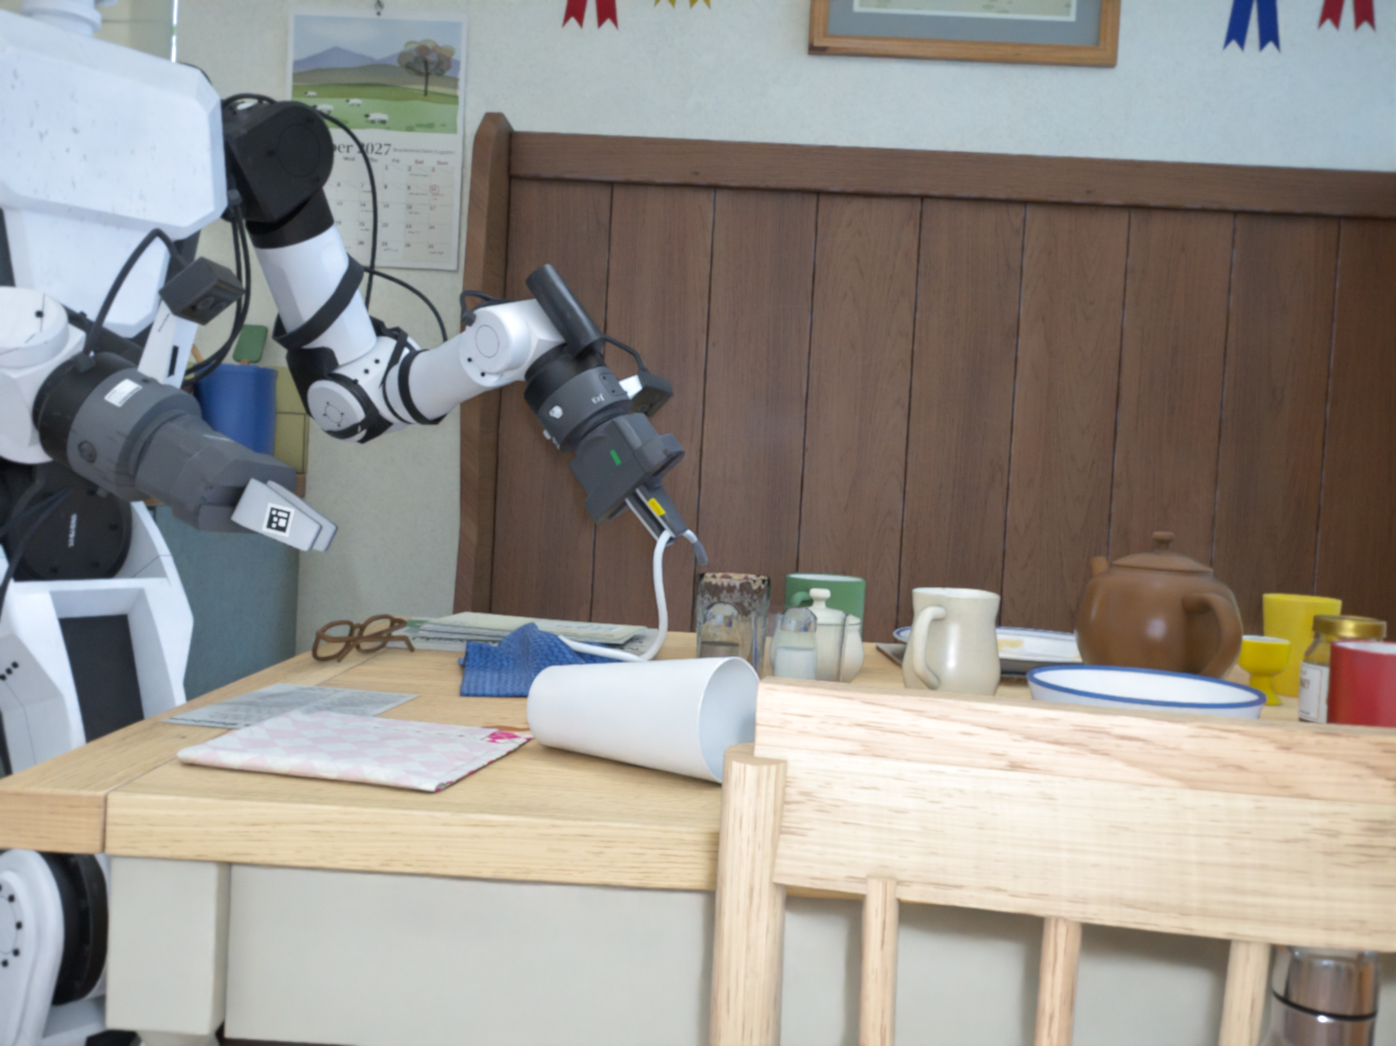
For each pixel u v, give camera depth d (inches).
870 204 81.52
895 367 81.89
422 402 55.17
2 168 40.63
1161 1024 30.35
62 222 42.61
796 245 81.74
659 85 84.06
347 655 50.02
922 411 81.95
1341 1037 23.37
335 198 84.67
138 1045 45.16
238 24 84.63
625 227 81.99
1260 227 80.93
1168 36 83.07
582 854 28.43
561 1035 30.75
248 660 76.86
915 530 82.27
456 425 85.31
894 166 80.72
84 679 43.69
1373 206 80.04
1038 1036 19.33
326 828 28.55
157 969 30.10
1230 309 81.20
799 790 19.38
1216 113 83.18
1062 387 81.66
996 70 83.45
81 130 42.49
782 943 20.00
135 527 47.20
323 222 53.64
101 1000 42.16
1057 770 18.48
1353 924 17.87
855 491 82.27
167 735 34.61
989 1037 30.47
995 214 81.33
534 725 34.88
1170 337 81.35
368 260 84.77
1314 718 44.43
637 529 82.74
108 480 35.44
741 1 83.70
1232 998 18.72
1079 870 18.45
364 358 56.86
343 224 84.72
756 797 19.21
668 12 83.85
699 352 82.18
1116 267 81.27
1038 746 18.54
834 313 81.85
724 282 81.96
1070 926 18.74
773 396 82.17
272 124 50.08
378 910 30.74
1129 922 18.32
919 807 18.96
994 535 82.15
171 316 36.10
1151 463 81.70
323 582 85.97
